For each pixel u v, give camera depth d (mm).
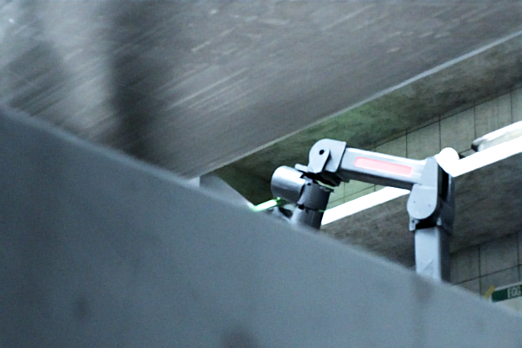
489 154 2449
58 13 408
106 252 100
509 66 2801
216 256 107
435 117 3023
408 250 2851
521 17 400
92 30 417
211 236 108
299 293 113
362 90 445
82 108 465
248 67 434
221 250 108
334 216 2719
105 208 101
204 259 106
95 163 101
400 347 120
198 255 106
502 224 2702
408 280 123
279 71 436
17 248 94
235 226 110
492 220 2685
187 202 107
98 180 101
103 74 442
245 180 3320
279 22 408
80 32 418
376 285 120
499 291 2722
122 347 98
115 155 103
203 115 467
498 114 2879
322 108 458
